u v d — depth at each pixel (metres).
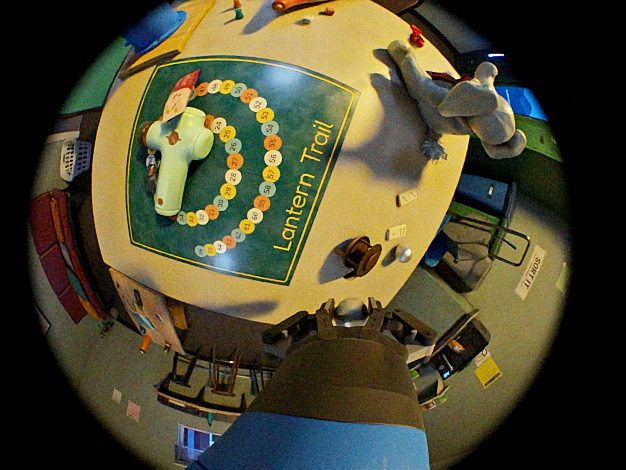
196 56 0.089
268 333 0.108
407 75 0.112
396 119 0.189
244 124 0.172
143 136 0.108
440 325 0.780
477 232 0.538
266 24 0.077
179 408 0.804
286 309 0.348
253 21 0.068
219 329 1.492
